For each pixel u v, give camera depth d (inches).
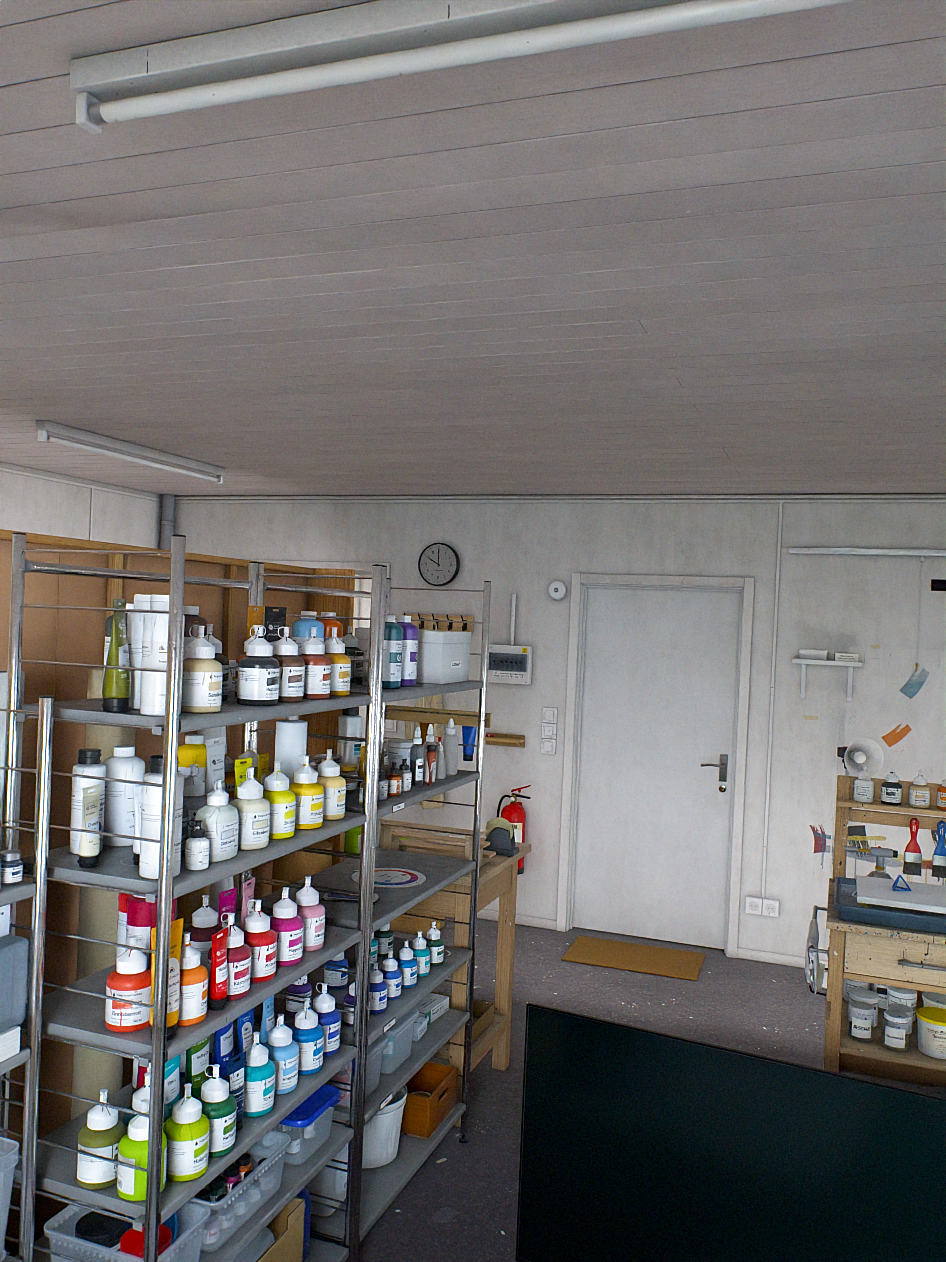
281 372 120.44
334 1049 97.93
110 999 72.08
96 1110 74.76
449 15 45.32
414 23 45.92
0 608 89.62
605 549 220.40
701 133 57.91
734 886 209.99
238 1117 82.75
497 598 229.09
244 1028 94.41
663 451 163.34
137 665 75.88
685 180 64.13
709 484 198.49
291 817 87.73
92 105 53.08
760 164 61.49
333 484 223.18
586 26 43.73
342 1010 101.09
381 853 132.50
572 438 155.24
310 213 72.02
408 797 109.78
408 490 228.22
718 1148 96.09
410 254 79.27
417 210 70.67
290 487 231.92
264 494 248.36
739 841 209.68
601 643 223.76
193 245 79.35
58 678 96.62
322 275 85.13
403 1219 114.08
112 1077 95.92
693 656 216.71
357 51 48.20
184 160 64.31
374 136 59.99
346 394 130.94
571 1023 102.90
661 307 89.81
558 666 224.02
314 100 56.07
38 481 219.42
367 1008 101.42
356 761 120.95
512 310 92.47
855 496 201.85
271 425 155.27
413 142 60.54
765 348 101.41
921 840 198.07
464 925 135.03
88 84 52.42
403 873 122.15
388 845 140.97
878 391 117.15
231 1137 79.63
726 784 214.18
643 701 220.44
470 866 128.67
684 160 61.39
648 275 81.74
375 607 99.63
